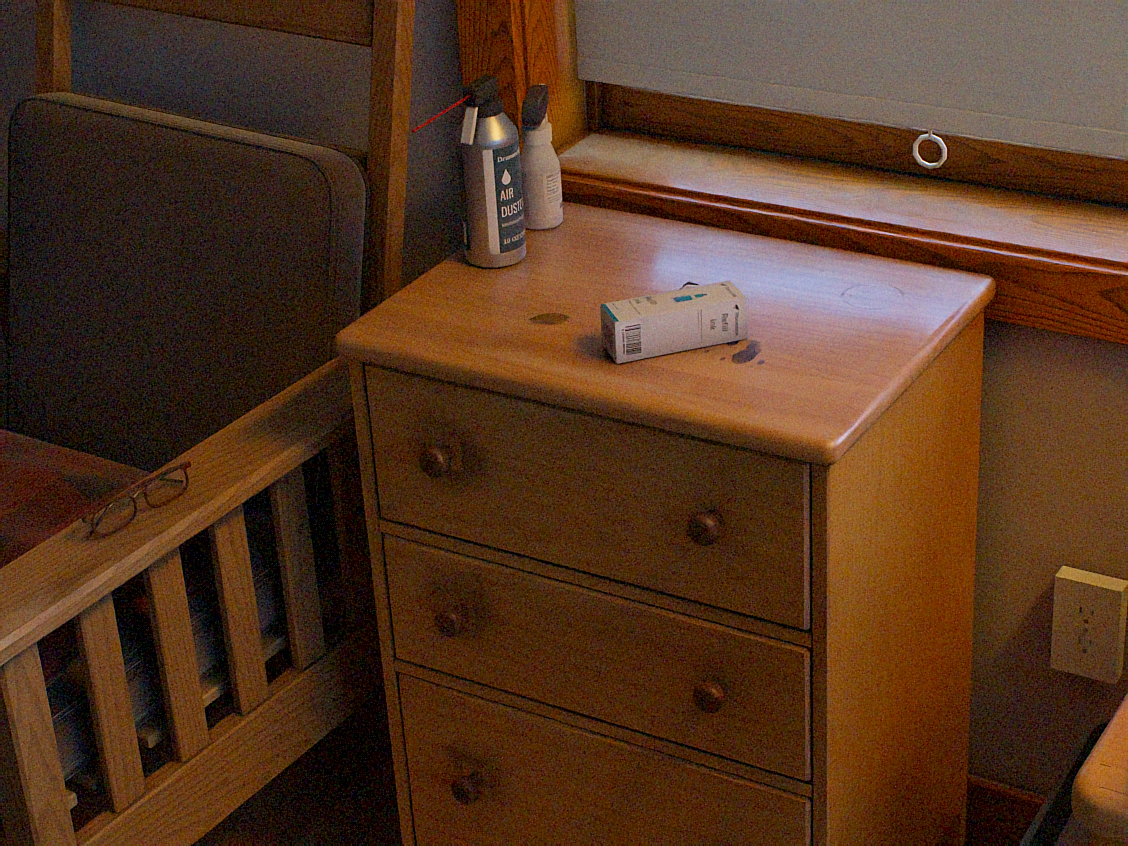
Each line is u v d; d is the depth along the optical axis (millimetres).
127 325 2654
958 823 2563
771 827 2219
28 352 2775
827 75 2392
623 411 2073
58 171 2675
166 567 2274
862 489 2076
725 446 2042
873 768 2261
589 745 2304
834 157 2492
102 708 2240
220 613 2433
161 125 2588
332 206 2469
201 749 2389
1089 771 1546
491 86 2283
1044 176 2368
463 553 2282
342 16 2505
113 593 2325
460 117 2575
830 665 2096
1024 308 2276
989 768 2582
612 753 2291
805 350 2136
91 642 2204
